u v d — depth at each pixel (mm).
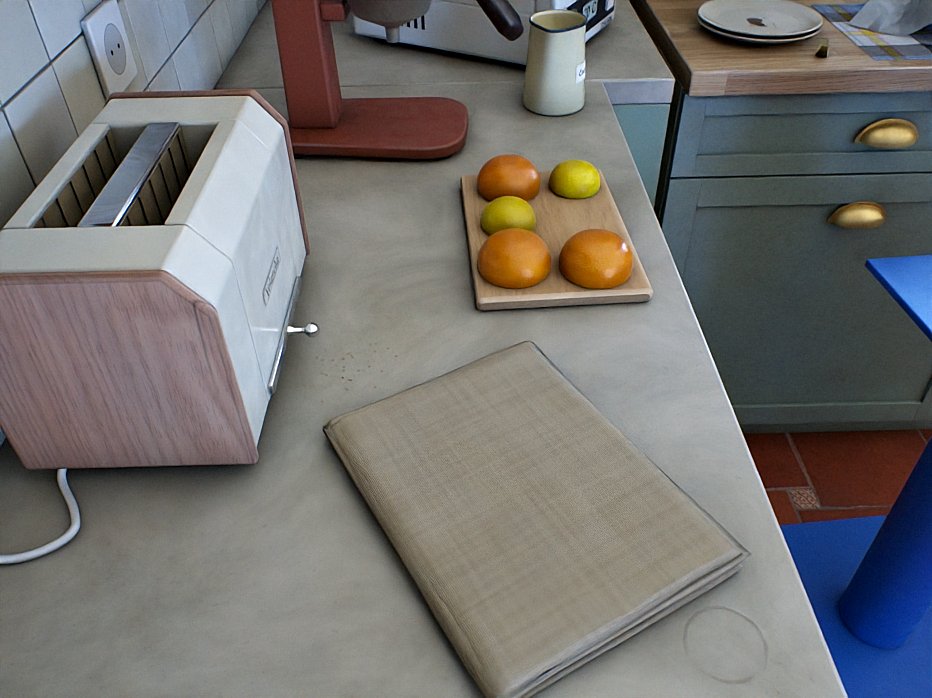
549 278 744
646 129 1217
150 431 545
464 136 980
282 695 453
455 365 674
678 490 543
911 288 1040
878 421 1802
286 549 531
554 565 497
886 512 1644
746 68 1165
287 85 959
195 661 470
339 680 459
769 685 454
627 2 1452
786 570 513
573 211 840
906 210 1363
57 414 532
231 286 523
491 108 1090
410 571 504
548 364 648
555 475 554
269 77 1190
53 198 541
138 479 580
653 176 1271
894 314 1518
